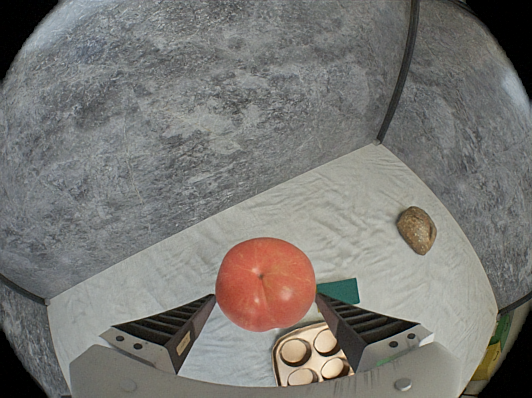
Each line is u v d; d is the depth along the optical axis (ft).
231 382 0.911
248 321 0.341
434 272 1.265
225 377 0.937
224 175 1.490
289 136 1.534
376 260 1.452
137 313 1.201
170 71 0.687
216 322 1.220
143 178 1.073
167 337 0.204
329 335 1.116
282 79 1.058
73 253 1.009
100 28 0.259
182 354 0.207
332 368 0.939
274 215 1.790
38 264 0.698
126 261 1.499
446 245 1.413
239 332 1.175
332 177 2.068
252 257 0.403
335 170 2.138
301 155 1.830
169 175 1.188
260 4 0.558
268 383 0.908
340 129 1.826
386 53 1.151
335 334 0.267
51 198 0.627
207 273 1.466
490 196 0.894
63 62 0.236
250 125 1.247
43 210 0.601
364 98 1.599
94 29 0.238
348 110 1.638
